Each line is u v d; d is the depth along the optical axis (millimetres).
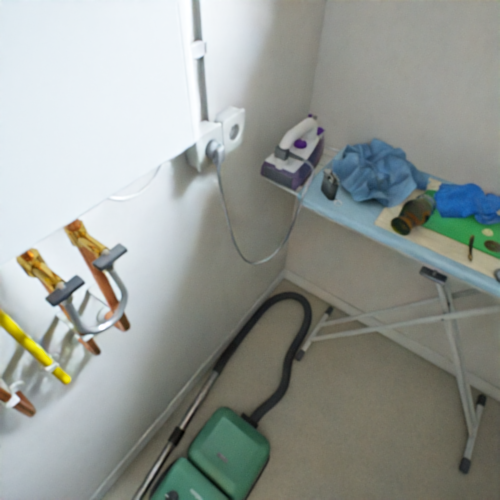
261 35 750
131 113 219
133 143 231
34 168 184
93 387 839
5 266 506
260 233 1276
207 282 1096
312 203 886
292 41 861
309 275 1683
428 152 984
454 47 803
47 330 632
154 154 252
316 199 894
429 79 873
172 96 241
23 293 553
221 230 1012
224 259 1121
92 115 198
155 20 203
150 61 213
